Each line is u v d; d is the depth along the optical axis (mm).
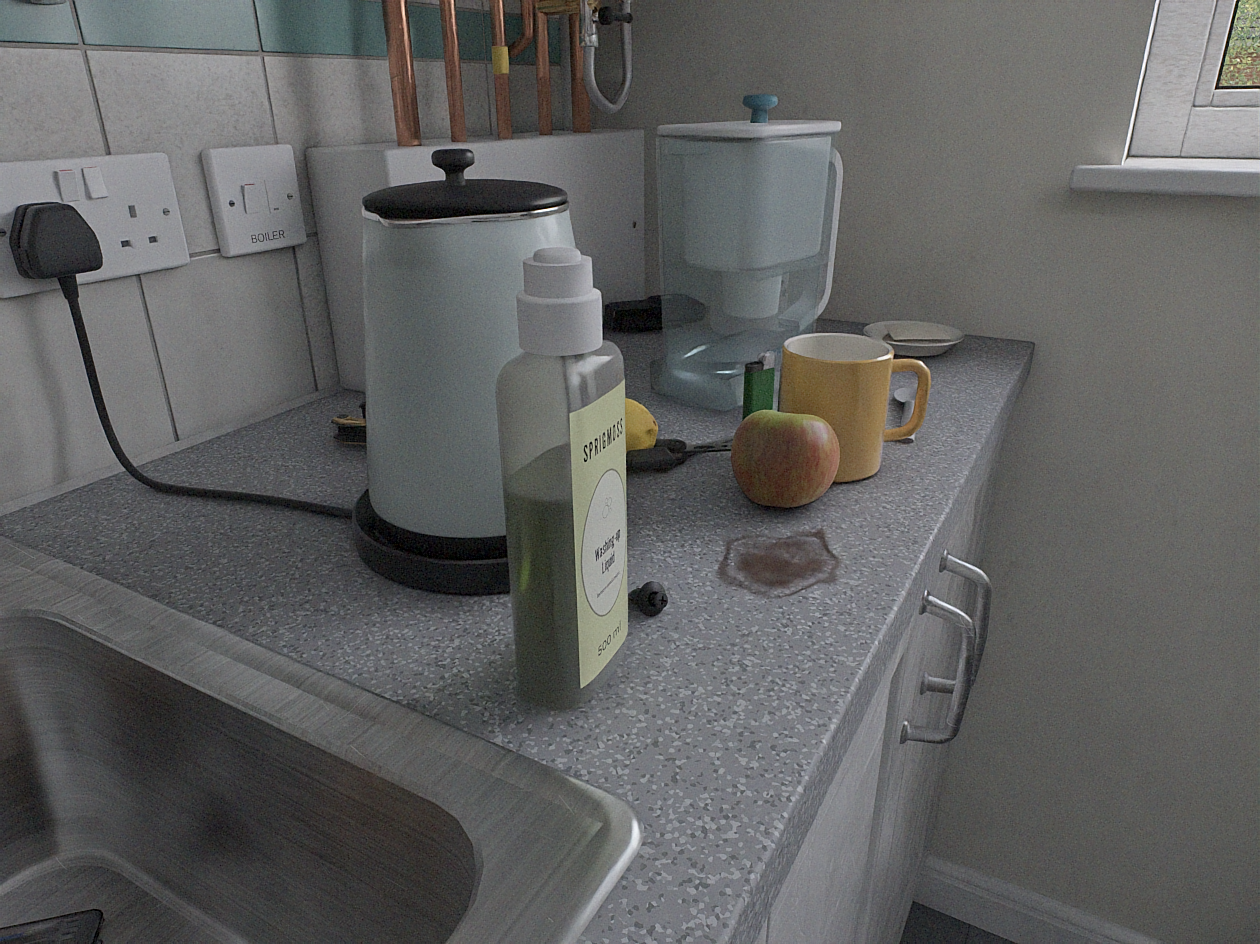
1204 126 956
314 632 475
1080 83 891
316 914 439
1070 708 1140
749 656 449
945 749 1178
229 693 423
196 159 695
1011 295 996
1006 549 1106
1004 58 917
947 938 1308
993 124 944
